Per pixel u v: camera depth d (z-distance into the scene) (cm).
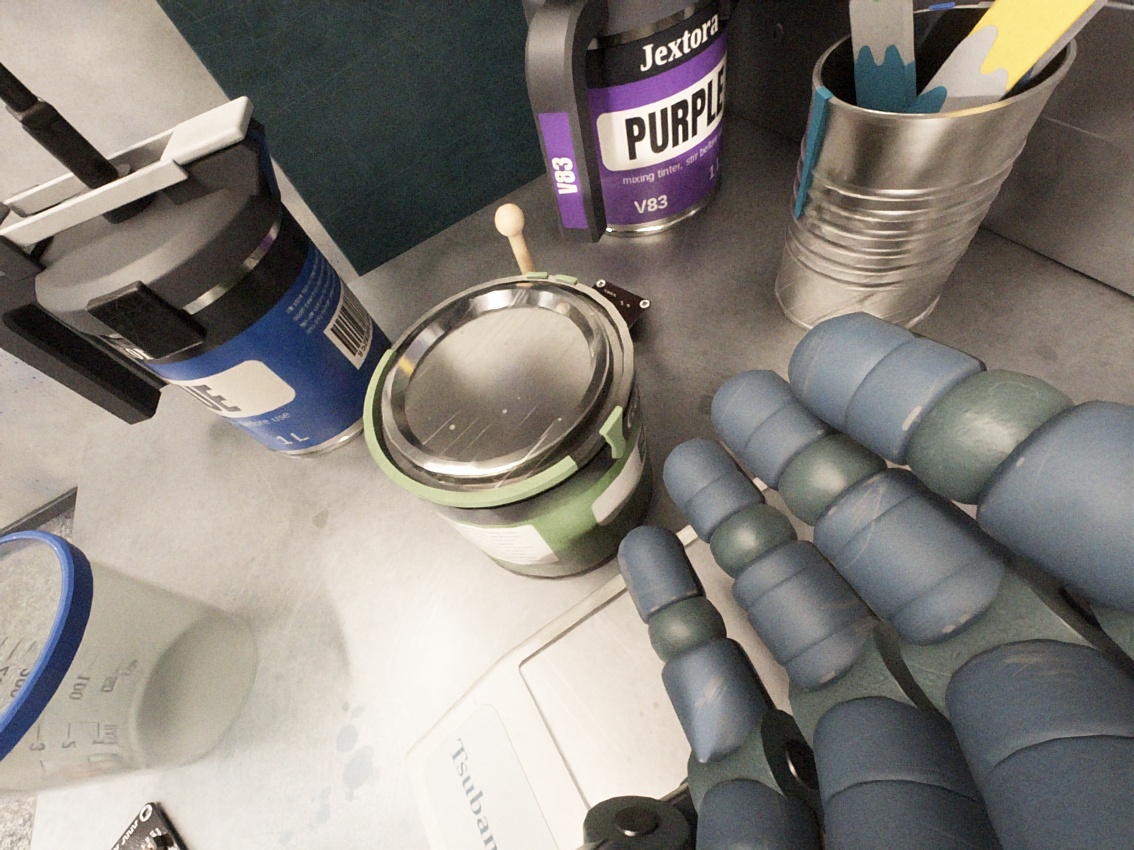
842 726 5.8
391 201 46.1
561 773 14.1
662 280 30.7
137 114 106.8
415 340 18.6
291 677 23.2
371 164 43.1
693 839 7.5
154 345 20.8
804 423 6.5
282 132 38.7
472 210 50.4
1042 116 21.8
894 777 5.1
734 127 37.2
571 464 14.3
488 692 16.1
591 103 26.9
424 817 16.9
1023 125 16.5
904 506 5.4
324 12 35.0
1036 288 23.9
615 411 14.8
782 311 27.0
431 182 46.6
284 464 30.6
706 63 25.9
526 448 14.7
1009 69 15.3
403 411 17.3
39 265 20.7
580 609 16.3
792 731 7.3
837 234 20.9
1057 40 14.9
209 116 20.3
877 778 5.2
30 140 102.2
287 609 25.1
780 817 6.1
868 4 18.3
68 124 18.9
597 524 18.6
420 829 18.7
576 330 17.4
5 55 93.0
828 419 5.2
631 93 25.9
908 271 21.0
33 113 16.7
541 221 37.2
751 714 7.2
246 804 20.7
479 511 15.4
